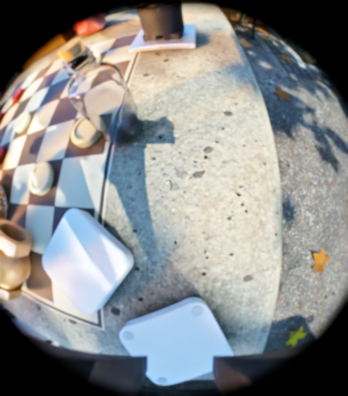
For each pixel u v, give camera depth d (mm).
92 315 124
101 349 116
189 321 101
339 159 808
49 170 147
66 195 149
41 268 139
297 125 893
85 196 146
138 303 123
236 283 118
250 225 125
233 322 111
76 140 148
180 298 121
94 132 146
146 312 121
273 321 696
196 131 145
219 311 115
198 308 102
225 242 125
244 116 143
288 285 730
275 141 890
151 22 140
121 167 147
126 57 183
